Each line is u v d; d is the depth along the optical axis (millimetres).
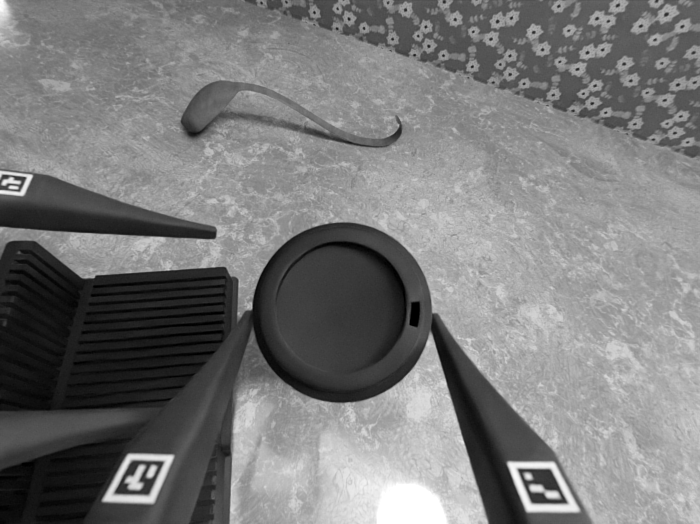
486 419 114
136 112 544
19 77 546
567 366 437
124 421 131
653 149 705
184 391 124
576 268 518
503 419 114
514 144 644
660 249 565
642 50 606
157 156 507
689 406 434
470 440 119
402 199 535
